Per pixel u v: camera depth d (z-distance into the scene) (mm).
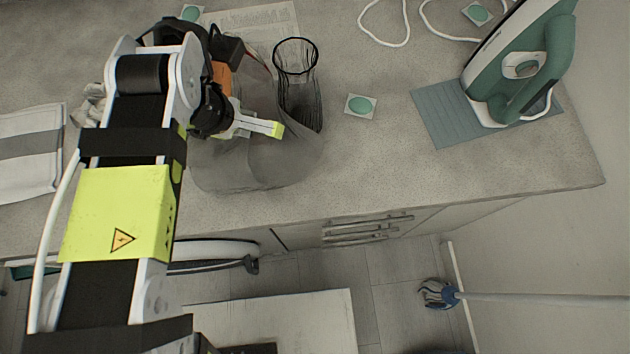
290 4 764
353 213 602
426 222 1035
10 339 1354
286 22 746
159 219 247
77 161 259
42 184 610
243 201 610
